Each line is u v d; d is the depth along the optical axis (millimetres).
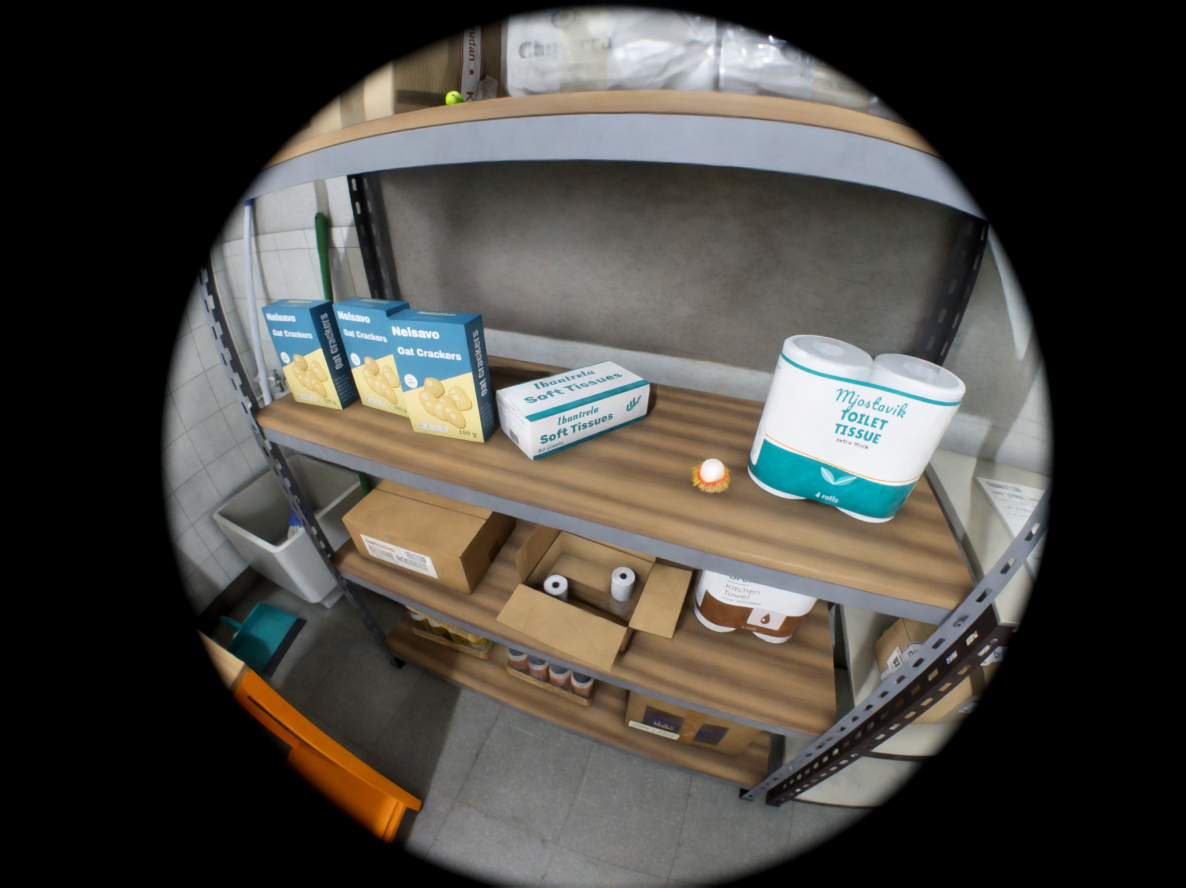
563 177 671
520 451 599
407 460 570
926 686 492
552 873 793
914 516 507
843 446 458
